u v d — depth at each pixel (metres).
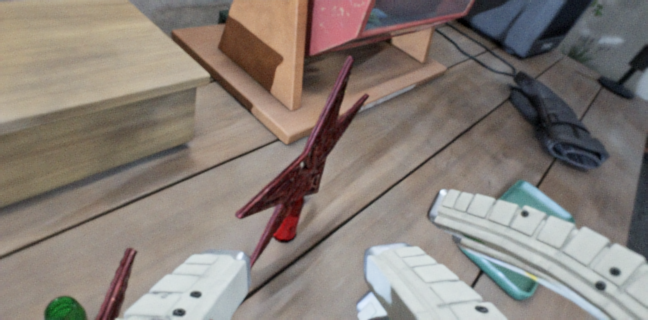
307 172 0.297
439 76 0.751
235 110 0.482
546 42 1.025
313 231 0.377
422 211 0.447
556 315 0.391
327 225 0.388
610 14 2.515
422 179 0.493
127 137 0.334
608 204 0.589
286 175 0.245
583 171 0.645
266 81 0.498
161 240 0.321
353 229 0.395
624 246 0.519
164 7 0.619
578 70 1.099
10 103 0.256
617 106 0.962
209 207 0.361
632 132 0.856
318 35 0.450
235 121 0.466
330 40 0.441
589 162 0.638
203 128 0.439
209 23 0.707
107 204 0.331
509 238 0.160
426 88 0.700
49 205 0.314
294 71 0.457
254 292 0.322
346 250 0.372
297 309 0.312
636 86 2.558
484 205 0.175
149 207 0.341
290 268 0.339
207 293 0.108
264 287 0.318
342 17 0.418
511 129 0.681
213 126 0.447
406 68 0.696
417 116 0.612
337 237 0.380
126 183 0.352
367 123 0.552
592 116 0.854
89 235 0.306
